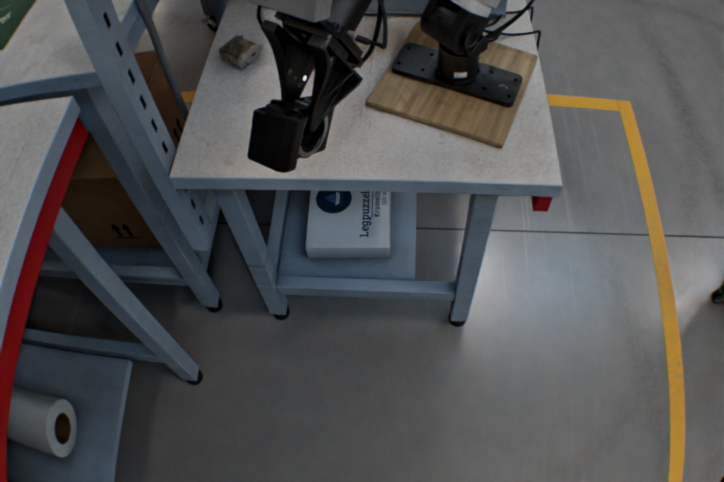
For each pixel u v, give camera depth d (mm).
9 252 562
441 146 843
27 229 597
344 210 1384
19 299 587
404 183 823
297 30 575
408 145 848
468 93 873
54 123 656
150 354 1259
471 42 786
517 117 864
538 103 877
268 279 1283
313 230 1362
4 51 767
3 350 546
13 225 580
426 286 1304
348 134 866
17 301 582
